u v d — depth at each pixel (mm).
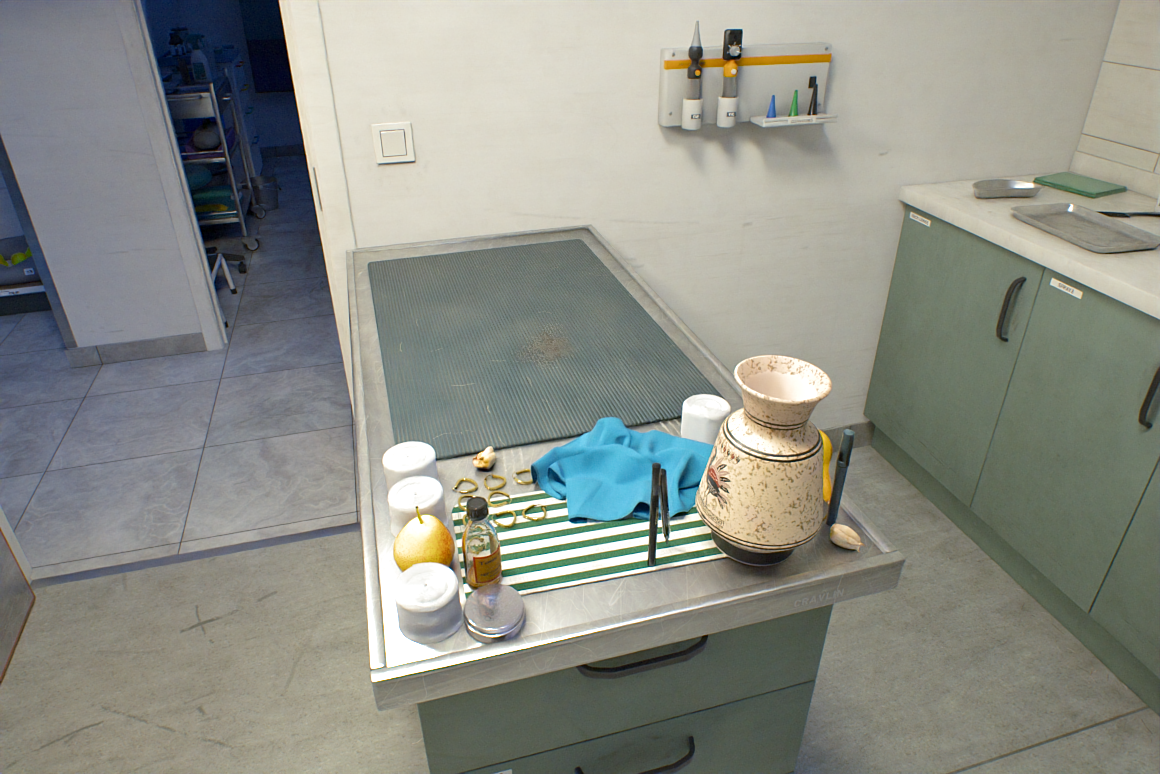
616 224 1937
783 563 873
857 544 885
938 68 1972
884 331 2309
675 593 835
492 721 898
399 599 764
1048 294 1711
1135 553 1587
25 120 2655
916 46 1925
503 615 781
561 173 1834
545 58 1696
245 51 5821
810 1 1795
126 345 3124
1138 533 1574
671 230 1988
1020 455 1860
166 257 3013
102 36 2601
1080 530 1717
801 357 2315
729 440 819
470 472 1031
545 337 1366
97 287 2994
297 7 1507
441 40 1620
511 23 1641
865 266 2216
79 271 2946
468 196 1799
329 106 1611
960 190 2071
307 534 2209
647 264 2017
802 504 812
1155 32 1939
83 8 2547
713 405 1082
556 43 1687
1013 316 1819
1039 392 1776
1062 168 2242
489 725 900
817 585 846
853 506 949
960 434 2054
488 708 884
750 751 1086
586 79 1743
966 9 1913
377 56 1601
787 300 2198
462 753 911
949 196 2022
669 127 1852
